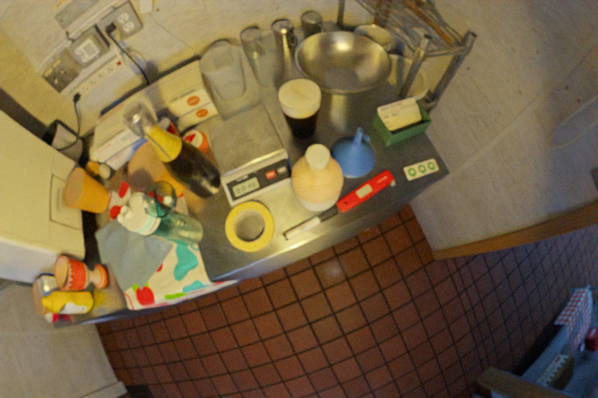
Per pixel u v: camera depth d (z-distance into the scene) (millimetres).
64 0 227
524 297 1197
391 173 586
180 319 1258
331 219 555
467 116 713
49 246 348
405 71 804
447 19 556
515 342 1092
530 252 1300
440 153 966
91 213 573
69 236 442
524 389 613
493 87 539
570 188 372
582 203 334
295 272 1350
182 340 1213
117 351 1146
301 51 618
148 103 533
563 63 262
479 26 459
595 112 224
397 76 795
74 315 464
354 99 656
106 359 1098
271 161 564
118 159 580
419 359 1149
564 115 328
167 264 527
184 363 1162
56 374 541
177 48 653
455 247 1075
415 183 576
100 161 603
